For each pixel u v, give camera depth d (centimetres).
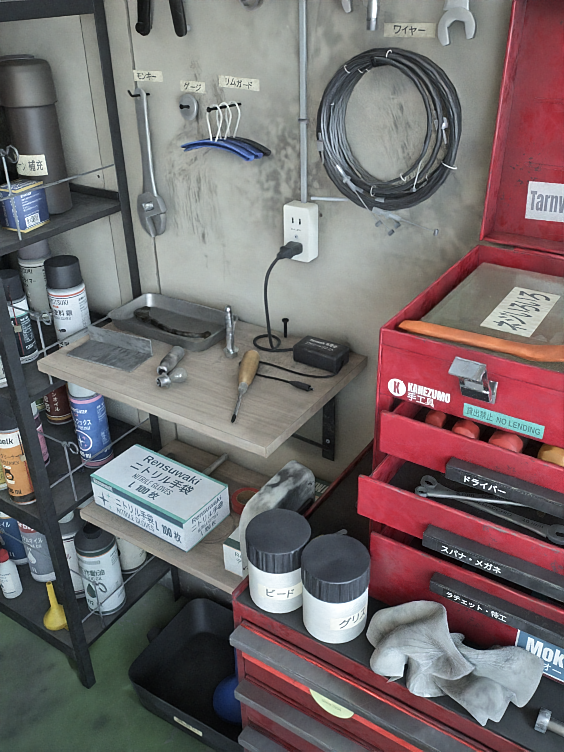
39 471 128.3
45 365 114.9
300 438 117.5
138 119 117.5
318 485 129.6
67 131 131.4
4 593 164.6
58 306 129.8
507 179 88.1
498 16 83.8
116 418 163.0
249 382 106.2
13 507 138.4
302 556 76.6
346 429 125.5
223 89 109.0
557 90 81.3
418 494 72.5
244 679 89.4
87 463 147.9
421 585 76.7
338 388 108.8
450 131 87.4
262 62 103.3
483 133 90.6
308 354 111.5
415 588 77.4
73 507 138.7
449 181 95.7
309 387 105.9
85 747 146.3
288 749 91.3
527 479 64.5
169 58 112.0
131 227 131.7
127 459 135.7
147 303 132.4
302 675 78.5
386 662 72.4
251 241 118.9
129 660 164.3
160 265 133.3
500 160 86.5
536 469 63.5
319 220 109.7
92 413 141.8
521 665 71.8
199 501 124.9
